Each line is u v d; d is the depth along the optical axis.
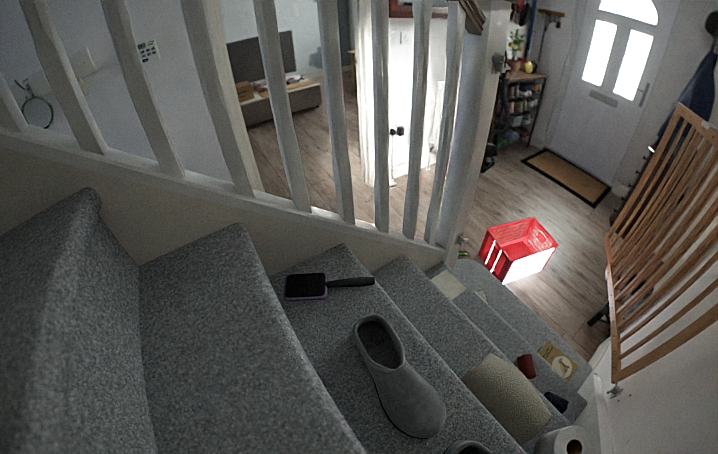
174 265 0.453
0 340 0.122
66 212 0.268
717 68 0.871
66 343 0.164
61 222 0.252
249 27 3.918
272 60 0.405
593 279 1.499
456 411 0.432
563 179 2.320
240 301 0.401
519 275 1.548
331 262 0.710
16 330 0.133
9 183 0.223
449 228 1.069
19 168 0.227
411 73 1.835
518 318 1.169
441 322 0.781
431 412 0.394
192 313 0.381
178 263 0.457
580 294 1.431
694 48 1.038
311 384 0.312
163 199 0.418
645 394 0.445
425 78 0.598
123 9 0.232
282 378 0.315
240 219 0.539
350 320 0.589
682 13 1.008
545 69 2.317
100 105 0.911
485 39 0.587
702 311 0.435
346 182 0.660
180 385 0.294
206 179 0.483
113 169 0.335
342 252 0.734
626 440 0.367
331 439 0.260
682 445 0.214
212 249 0.483
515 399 0.508
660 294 0.575
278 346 0.348
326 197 2.208
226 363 0.325
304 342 0.550
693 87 1.060
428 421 0.384
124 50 0.263
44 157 0.249
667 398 0.349
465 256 1.721
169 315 0.375
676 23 1.088
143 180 0.378
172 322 0.366
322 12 0.399
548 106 2.493
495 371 0.563
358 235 0.778
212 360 0.327
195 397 0.285
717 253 0.368
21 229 0.246
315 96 3.585
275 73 0.422
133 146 1.125
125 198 0.372
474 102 0.720
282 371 0.322
